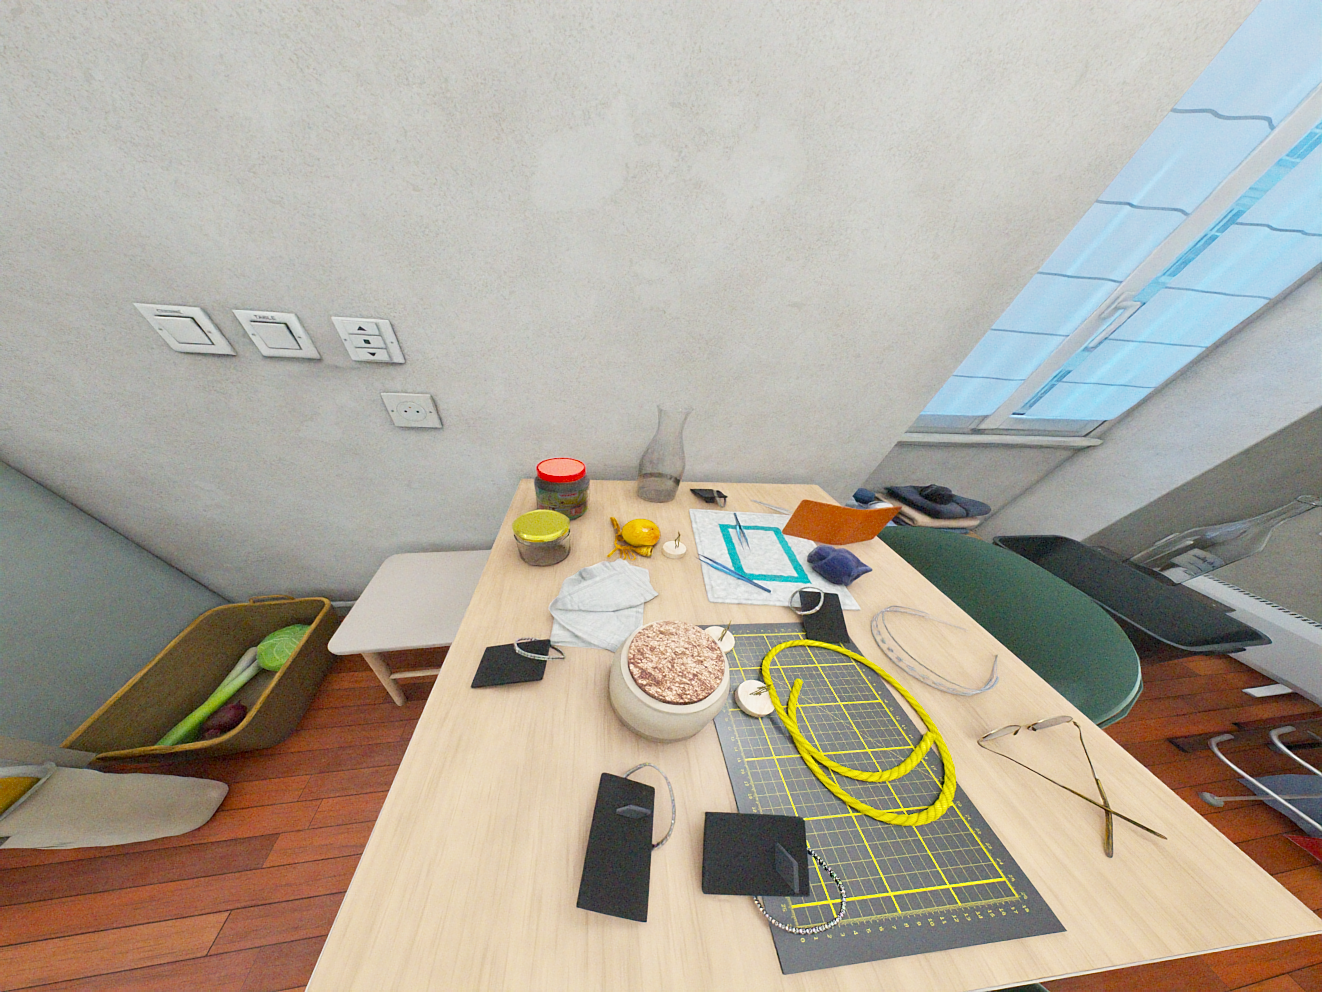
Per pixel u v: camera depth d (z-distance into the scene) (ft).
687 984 0.710
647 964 0.727
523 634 1.403
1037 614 1.930
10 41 1.061
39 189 1.289
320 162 1.314
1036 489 4.851
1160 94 1.425
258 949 1.874
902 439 3.795
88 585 2.405
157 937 1.884
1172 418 3.732
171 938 1.885
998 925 0.805
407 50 1.150
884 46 1.253
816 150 1.438
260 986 1.778
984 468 4.483
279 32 1.100
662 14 1.152
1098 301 2.806
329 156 1.306
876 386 2.338
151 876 2.069
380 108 1.234
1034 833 0.964
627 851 0.835
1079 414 3.725
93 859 2.111
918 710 1.229
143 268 1.486
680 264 1.689
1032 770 1.058
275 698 2.553
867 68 1.287
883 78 1.310
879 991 0.719
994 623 2.084
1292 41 1.858
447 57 1.169
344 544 2.945
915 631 1.564
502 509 2.835
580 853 0.865
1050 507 4.708
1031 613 1.953
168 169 1.287
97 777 1.755
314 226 1.445
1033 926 0.807
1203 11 1.273
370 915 0.757
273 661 2.958
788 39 1.218
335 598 3.546
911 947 0.767
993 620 2.093
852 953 0.754
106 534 2.498
